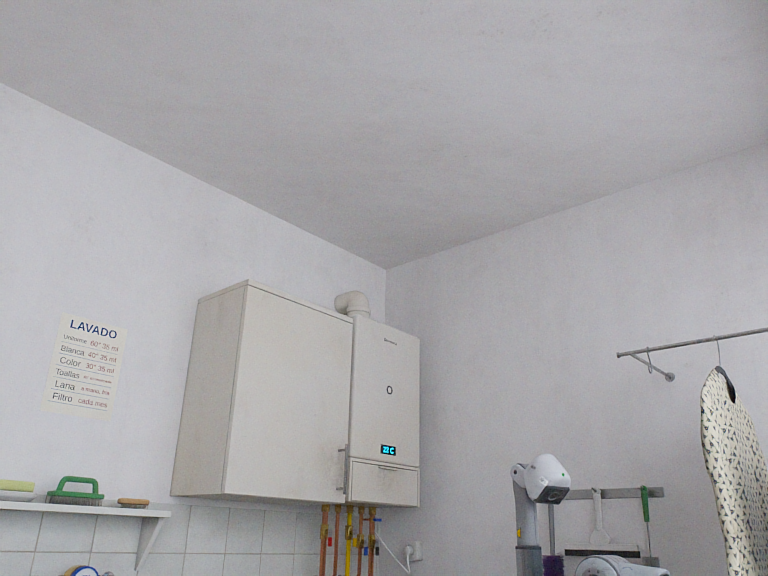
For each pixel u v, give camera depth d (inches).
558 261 95.80
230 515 82.68
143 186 84.84
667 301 82.55
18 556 63.05
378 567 100.86
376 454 89.94
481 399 97.67
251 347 77.45
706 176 84.06
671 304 82.07
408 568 94.80
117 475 72.86
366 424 89.86
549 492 47.96
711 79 69.65
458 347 103.84
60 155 76.88
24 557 63.44
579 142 81.36
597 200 94.39
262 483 73.86
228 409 73.99
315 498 79.43
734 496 54.38
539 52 66.61
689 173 85.82
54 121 77.33
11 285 68.98
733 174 81.68
